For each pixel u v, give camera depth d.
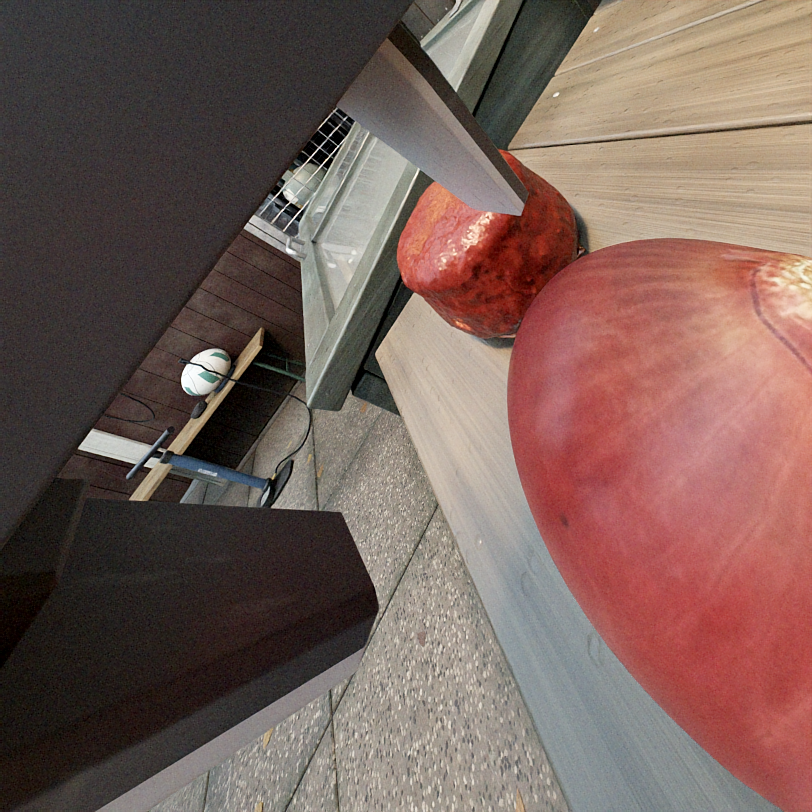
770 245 0.099
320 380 0.242
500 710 0.583
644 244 0.061
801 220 0.097
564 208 0.146
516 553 0.095
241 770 0.829
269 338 1.956
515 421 0.059
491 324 0.130
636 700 0.066
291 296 2.017
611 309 0.051
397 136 0.076
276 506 1.420
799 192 0.102
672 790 0.057
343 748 0.709
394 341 0.212
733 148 0.128
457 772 0.572
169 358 1.725
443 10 0.787
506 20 0.336
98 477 1.944
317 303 0.357
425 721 0.643
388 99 0.062
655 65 0.202
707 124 0.145
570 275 0.066
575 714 0.070
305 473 1.423
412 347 0.194
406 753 0.633
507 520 0.102
